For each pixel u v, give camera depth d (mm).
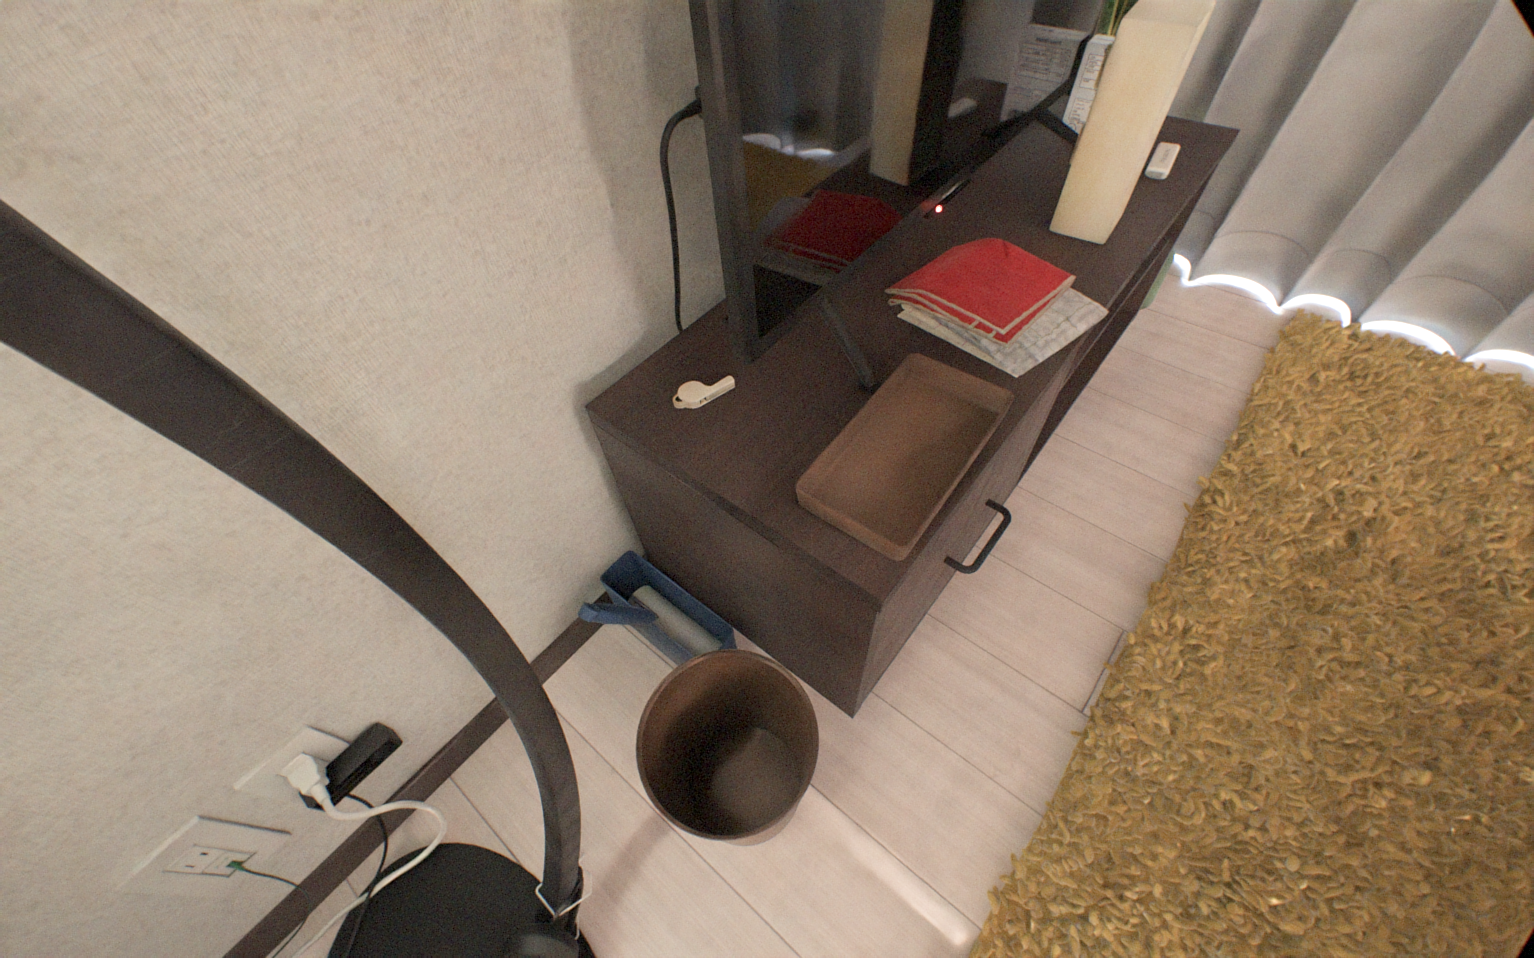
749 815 745
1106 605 880
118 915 532
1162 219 729
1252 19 991
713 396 594
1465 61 879
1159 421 1080
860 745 789
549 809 479
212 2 315
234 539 451
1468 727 748
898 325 644
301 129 366
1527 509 905
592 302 605
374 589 570
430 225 449
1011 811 731
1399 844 670
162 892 547
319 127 372
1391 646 809
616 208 572
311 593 521
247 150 352
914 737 790
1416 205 1069
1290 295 1201
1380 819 685
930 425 554
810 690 836
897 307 663
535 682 351
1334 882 652
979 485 582
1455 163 1007
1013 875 688
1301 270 1167
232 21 324
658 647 870
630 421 586
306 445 186
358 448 490
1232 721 769
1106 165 648
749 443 559
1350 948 632
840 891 694
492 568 680
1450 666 773
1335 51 963
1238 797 707
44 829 449
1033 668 832
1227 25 1062
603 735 819
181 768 509
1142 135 613
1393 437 1004
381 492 526
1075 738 775
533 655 826
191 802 532
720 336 653
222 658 489
